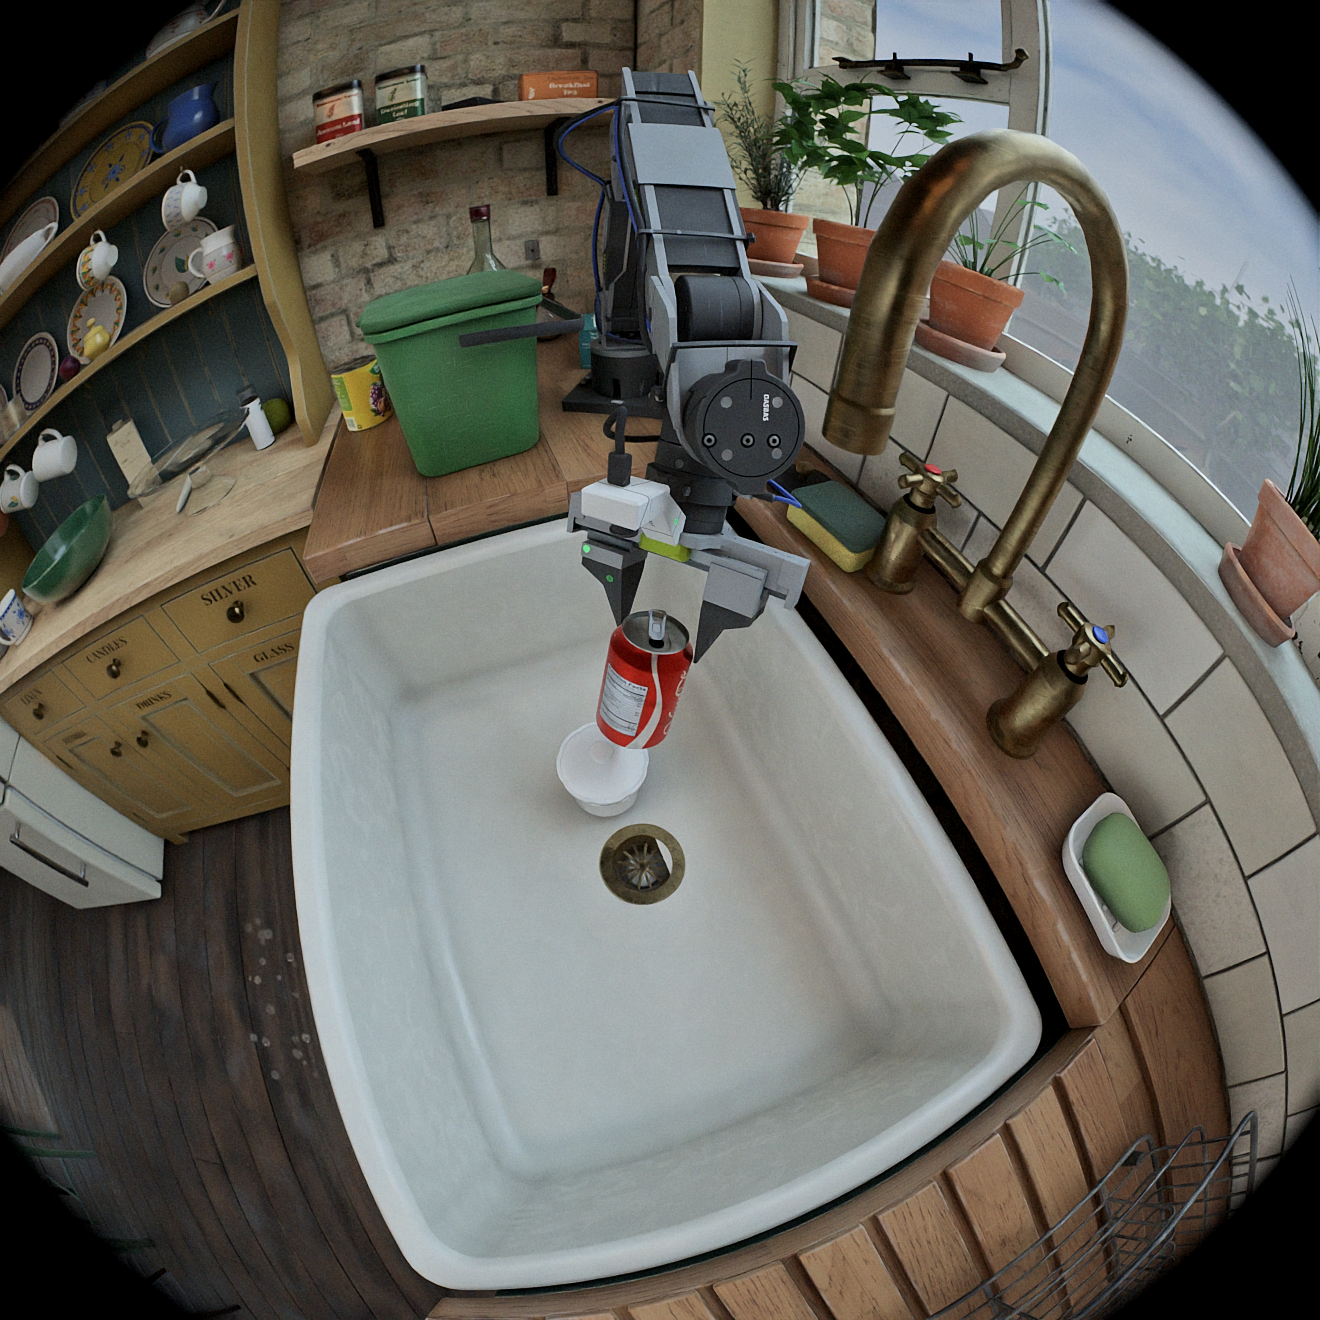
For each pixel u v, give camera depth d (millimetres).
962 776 311
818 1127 246
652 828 535
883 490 471
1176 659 210
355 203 532
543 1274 126
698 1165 249
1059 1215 82
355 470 544
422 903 453
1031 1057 202
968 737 320
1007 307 290
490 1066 365
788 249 523
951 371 334
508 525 520
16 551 468
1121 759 269
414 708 614
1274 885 112
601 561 372
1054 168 69
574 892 489
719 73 361
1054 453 217
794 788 492
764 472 253
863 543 401
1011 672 357
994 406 308
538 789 561
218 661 692
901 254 103
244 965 852
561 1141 320
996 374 350
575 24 343
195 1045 657
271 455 691
